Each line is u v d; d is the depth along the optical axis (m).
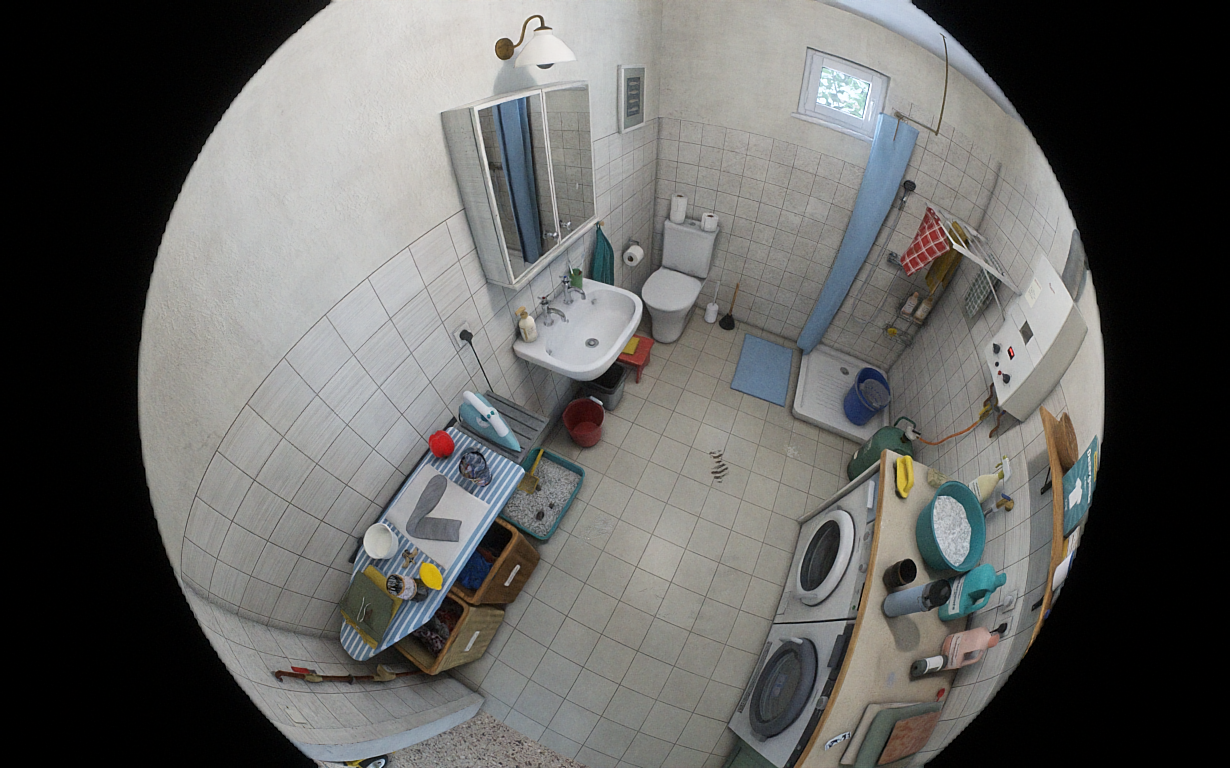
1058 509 0.312
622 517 1.844
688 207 2.248
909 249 1.331
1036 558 0.409
